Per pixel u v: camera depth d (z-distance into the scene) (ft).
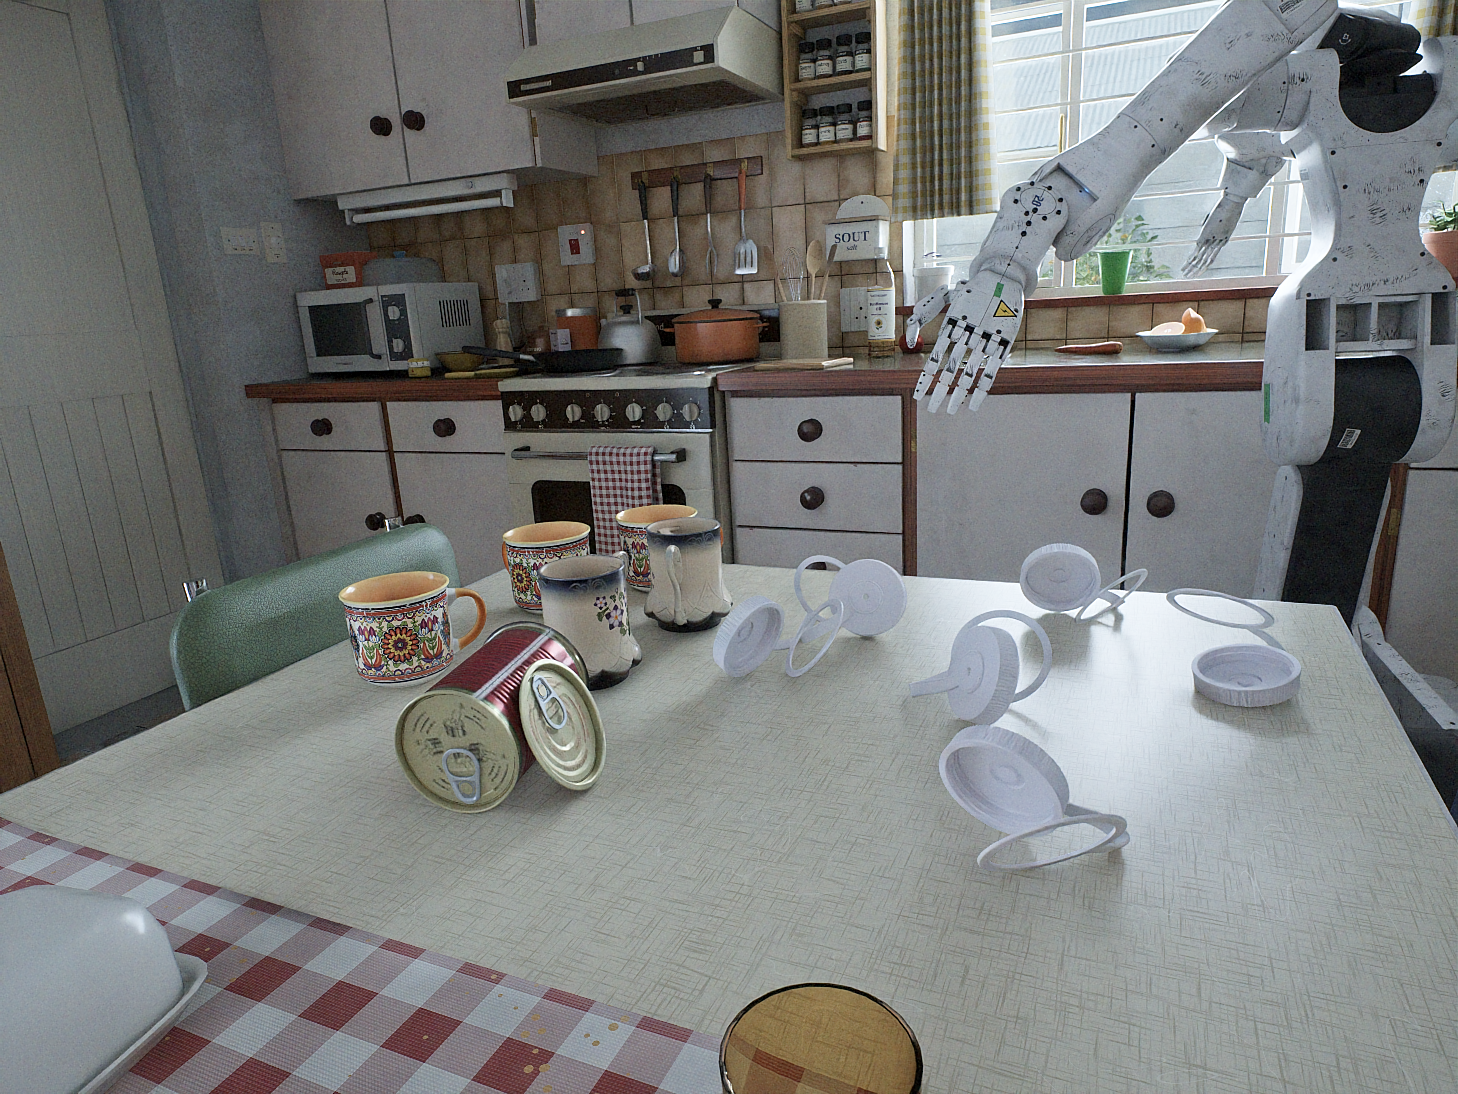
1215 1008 1.309
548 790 2.015
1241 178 6.023
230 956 1.528
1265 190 19.918
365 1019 1.372
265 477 9.495
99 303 8.532
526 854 1.781
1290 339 4.318
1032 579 2.928
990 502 6.554
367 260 9.650
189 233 8.832
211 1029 1.371
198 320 9.090
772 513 7.281
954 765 1.779
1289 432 4.334
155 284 8.966
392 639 2.540
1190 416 5.889
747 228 8.682
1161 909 1.521
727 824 1.843
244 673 2.732
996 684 2.078
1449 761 3.775
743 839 1.788
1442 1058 1.206
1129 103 3.472
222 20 8.781
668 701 2.433
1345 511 4.516
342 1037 1.340
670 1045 1.291
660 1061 1.264
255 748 2.301
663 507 3.519
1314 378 4.211
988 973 1.401
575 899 1.636
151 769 2.221
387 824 1.916
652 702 2.433
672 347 9.026
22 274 7.940
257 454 9.394
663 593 2.910
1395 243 4.137
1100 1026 1.290
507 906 1.627
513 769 1.896
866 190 8.149
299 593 2.923
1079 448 6.214
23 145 7.891
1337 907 1.501
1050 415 6.236
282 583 2.880
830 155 8.132
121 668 8.878
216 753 2.286
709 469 7.144
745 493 7.333
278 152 9.417
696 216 8.858
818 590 3.283
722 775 2.035
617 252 9.301
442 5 8.224
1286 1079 1.188
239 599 2.743
